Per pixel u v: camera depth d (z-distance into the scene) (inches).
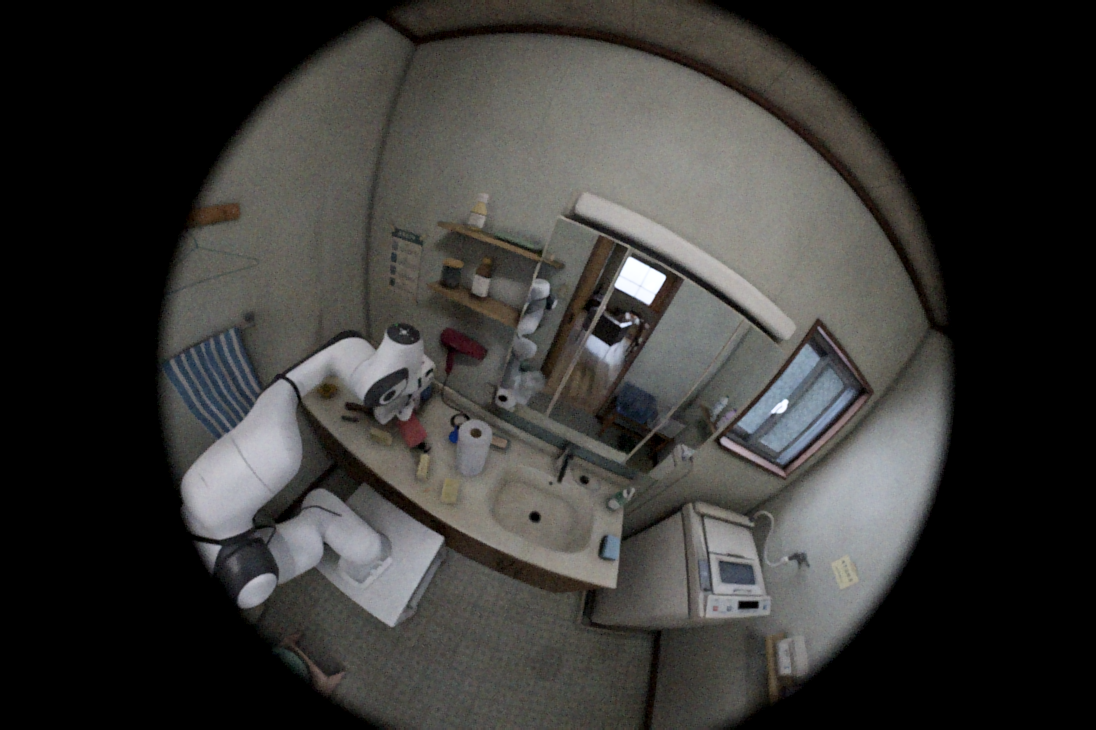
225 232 8.14
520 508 36.88
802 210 14.25
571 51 12.01
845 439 23.28
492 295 30.84
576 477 40.72
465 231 22.63
